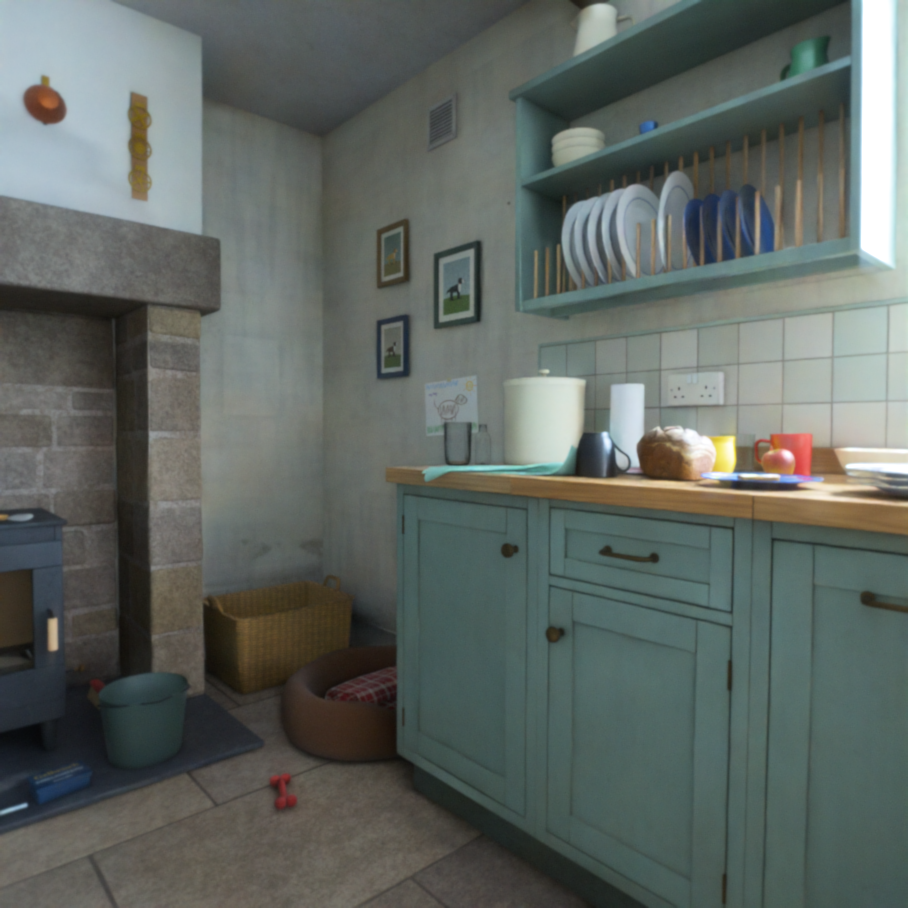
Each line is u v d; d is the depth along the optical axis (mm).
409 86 2615
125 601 2487
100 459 2486
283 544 3049
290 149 3019
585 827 1285
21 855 1491
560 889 1394
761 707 1021
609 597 1233
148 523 2249
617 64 1682
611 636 1240
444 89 2456
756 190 1472
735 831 1055
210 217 2776
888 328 1385
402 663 1730
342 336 3027
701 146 1588
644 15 1814
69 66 2037
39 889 1381
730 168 1628
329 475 3136
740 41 1575
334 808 1698
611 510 1227
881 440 1398
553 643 1339
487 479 1433
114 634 2535
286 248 3021
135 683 2041
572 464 1393
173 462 2293
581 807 1300
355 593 2986
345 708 1917
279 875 1436
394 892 1385
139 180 2172
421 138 2564
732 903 1060
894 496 959
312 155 3097
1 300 2159
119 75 2136
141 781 1787
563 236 1699
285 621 2516
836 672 945
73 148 2052
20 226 1937
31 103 1939
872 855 912
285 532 3054
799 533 975
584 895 1363
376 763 1932
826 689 956
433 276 2525
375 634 2847
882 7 1279
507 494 1429
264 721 2209
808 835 977
